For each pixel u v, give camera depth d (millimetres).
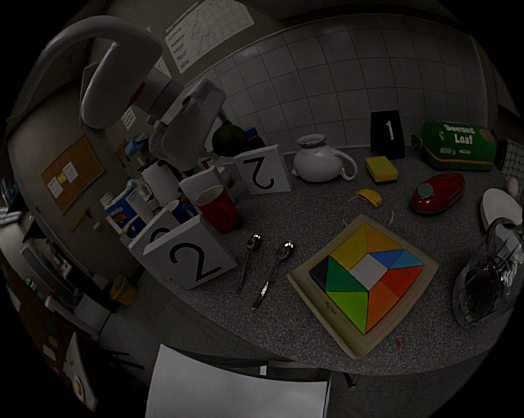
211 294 274
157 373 187
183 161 242
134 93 138
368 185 344
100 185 1355
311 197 390
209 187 450
